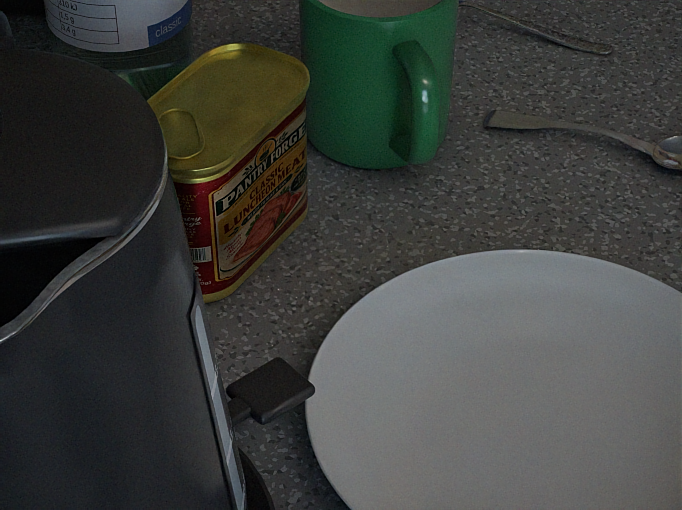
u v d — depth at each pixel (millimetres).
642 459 676
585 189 824
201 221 722
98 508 509
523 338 732
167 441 520
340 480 651
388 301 735
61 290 454
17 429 476
